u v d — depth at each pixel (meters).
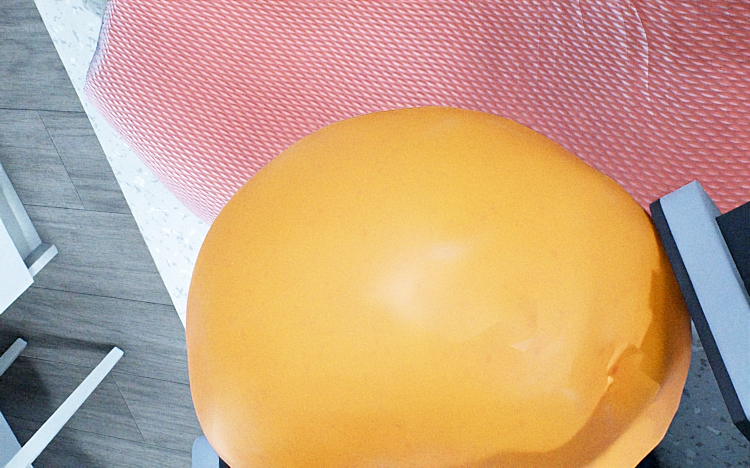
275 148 0.348
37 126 2.011
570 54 0.285
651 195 0.279
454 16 0.308
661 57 0.264
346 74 0.335
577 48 0.282
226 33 0.349
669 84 0.267
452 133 0.156
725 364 0.147
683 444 0.397
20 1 1.845
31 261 2.168
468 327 0.145
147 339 2.246
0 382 2.603
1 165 2.122
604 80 0.279
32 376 2.525
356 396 0.150
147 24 0.361
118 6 0.365
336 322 0.148
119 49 0.369
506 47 0.300
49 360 2.455
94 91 0.382
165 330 2.201
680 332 0.162
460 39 0.309
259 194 0.163
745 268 0.158
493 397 0.148
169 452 2.458
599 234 0.153
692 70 0.262
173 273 0.471
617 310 0.152
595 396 0.153
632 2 0.262
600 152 0.286
